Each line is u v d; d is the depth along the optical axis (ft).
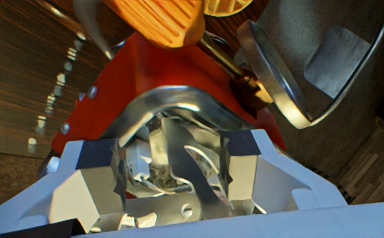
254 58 0.273
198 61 0.294
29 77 0.778
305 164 14.138
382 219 0.180
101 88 0.299
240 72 0.308
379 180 24.885
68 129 0.342
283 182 0.251
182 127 0.289
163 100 0.235
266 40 0.358
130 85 0.261
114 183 0.239
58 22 0.746
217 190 0.352
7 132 0.830
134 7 0.185
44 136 0.925
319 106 9.804
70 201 0.215
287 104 0.297
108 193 0.245
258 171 0.269
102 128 0.284
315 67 2.776
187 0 0.198
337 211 0.182
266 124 0.415
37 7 0.701
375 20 8.044
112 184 0.239
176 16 0.199
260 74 0.277
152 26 0.201
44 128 0.906
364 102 14.389
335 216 0.177
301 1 4.955
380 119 18.767
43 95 0.835
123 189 0.269
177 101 0.240
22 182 3.334
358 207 0.188
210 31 1.155
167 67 0.257
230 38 1.273
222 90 0.319
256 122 0.378
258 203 0.297
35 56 0.757
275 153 0.263
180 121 0.289
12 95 0.778
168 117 0.276
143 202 0.290
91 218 0.249
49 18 0.728
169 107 0.242
